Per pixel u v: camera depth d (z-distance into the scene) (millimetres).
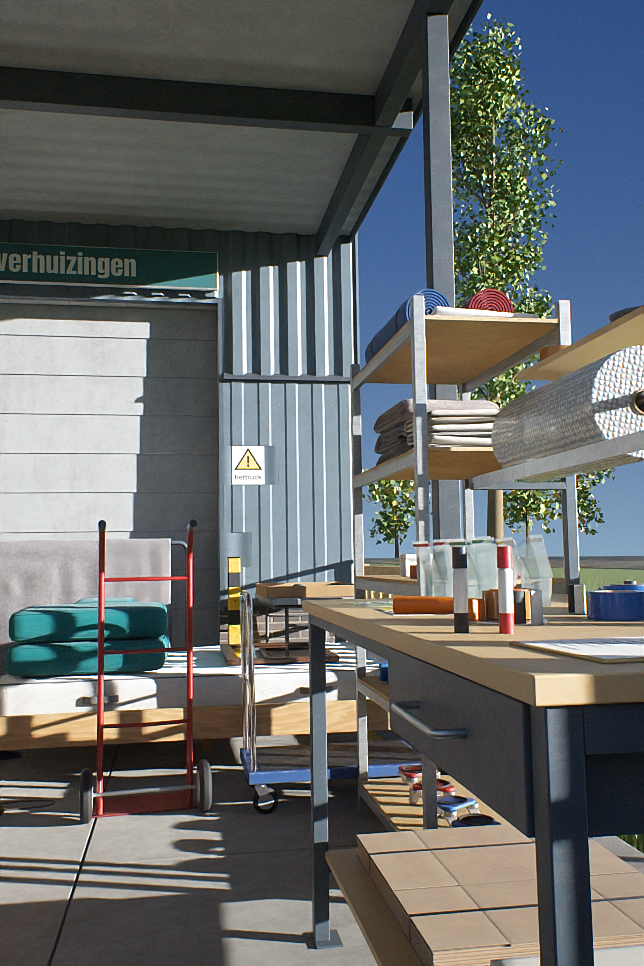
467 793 3318
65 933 2437
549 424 2047
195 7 4240
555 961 856
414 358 2685
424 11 4044
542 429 2088
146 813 3557
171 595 7071
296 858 2995
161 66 4734
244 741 3913
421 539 2640
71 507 6979
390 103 4800
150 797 3769
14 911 2598
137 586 6442
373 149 5333
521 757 918
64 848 3150
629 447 1654
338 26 4404
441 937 1696
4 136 5487
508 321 2749
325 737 2385
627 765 926
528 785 909
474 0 4196
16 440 6931
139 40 4499
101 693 3550
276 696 4101
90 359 7057
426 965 1684
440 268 3923
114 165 5898
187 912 2560
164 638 4345
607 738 882
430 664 1249
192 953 2297
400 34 4480
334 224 6514
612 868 2055
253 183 6205
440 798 3013
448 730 1090
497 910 1822
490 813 3060
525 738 913
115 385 7084
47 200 6454
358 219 6847
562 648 1065
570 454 1900
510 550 1334
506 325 2795
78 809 3636
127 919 2520
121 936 2409
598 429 1844
